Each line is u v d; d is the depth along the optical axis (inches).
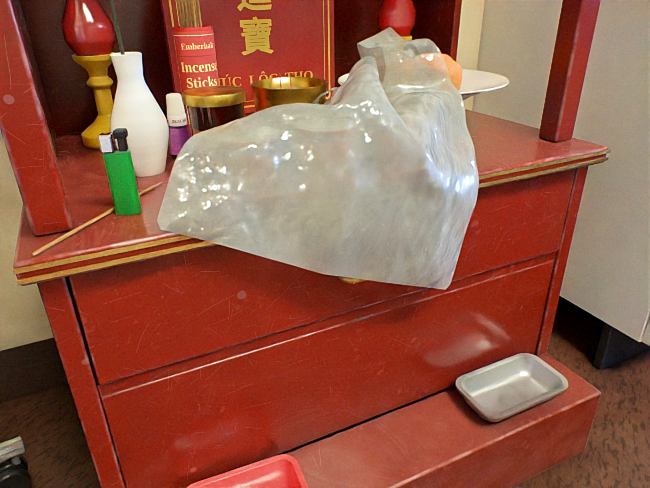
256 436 24.07
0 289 32.77
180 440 22.15
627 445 31.19
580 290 37.32
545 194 25.86
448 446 25.52
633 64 30.41
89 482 29.55
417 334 26.19
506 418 27.11
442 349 27.58
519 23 37.28
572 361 38.22
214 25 29.14
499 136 27.85
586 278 36.62
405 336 25.85
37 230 17.11
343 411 26.07
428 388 28.42
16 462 28.48
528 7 36.29
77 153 26.42
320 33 32.03
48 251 16.27
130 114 21.38
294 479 23.44
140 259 17.25
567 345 39.93
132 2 29.08
